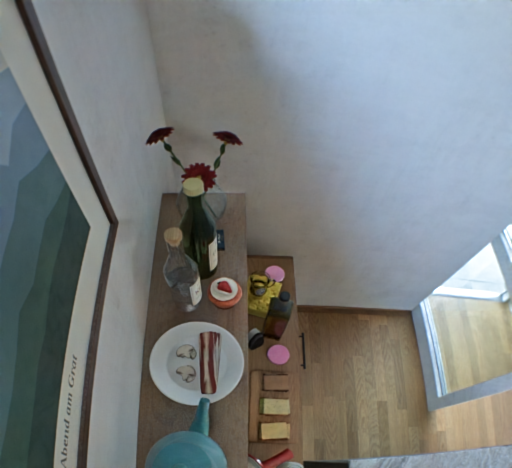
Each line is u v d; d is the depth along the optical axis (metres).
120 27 0.412
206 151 0.995
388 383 2.087
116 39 0.409
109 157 0.477
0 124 0.198
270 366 1.273
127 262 0.631
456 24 0.484
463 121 0.764
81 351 0.402
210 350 0.765
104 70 0.394
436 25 0.501
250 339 1.225
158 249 0.864
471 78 0.619
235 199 0.911
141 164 0.671
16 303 0.259
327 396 2.068
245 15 0.550
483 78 0.608
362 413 2.037
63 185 0.318
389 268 1.658
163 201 0.911
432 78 0.651
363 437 1.996
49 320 0.319
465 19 0.464
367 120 0.830
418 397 2.060
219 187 1.165
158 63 0.680
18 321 0.264
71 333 0.372
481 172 0.947
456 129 0.799
